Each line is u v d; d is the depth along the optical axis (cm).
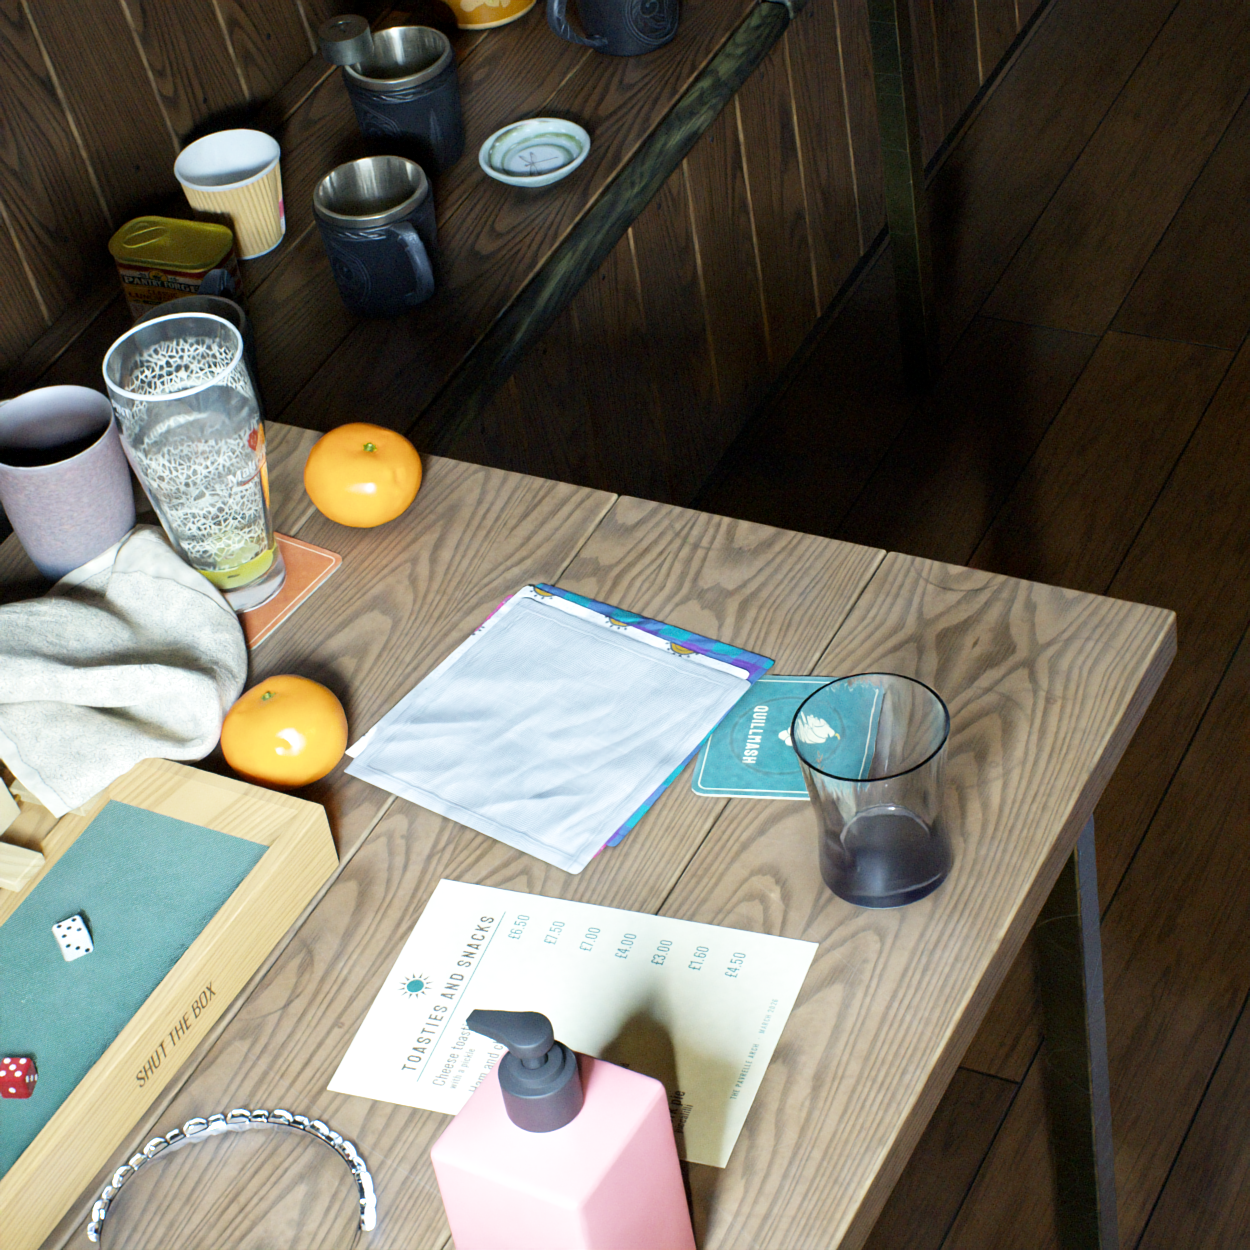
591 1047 159.3
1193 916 262.6
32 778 172.4
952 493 307.7
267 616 188.0
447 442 250.6
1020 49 366.4
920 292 311.2
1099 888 266.3
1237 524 298.8
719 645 180.7
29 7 262.3
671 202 285.3
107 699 175.7
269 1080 160.7
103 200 273.3
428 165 277.3
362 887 170.2
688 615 183.3
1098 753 170.5
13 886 168.9
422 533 192.2
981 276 333.9
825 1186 151.0
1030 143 351.5
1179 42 363.0
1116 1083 250.5
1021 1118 249.1
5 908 170.2
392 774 175.9
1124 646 176.4
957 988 159.2
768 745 174.0
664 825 170.6
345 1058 161.0
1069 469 308.2
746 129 296.6
